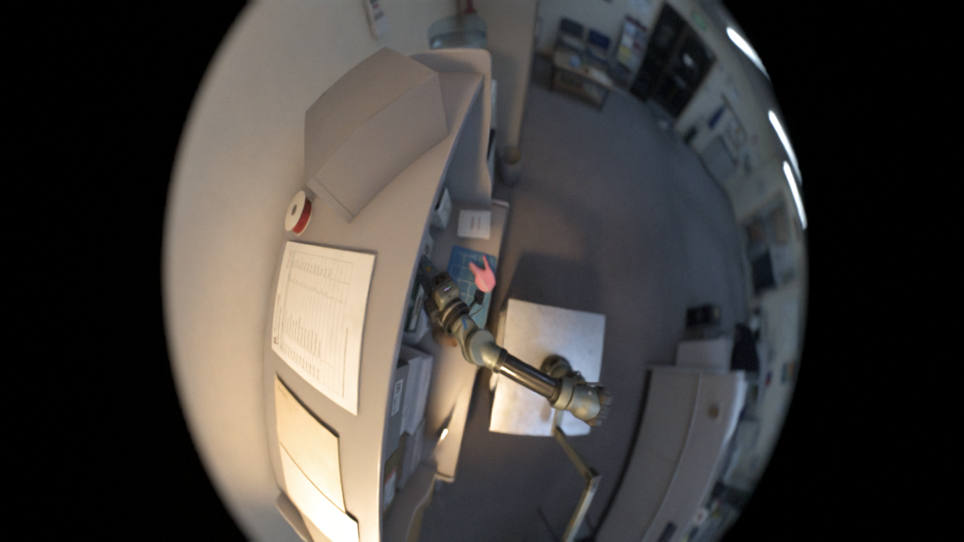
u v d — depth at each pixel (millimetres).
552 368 747
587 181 1775
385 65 218
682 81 1307
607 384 1345
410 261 258
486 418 1317
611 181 1790
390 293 248
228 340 110
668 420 828
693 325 1286
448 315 377
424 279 479
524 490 1147
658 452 775
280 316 229
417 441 614
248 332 178
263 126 139
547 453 1231
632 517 607
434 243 898
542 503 1097
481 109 465
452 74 362
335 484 163
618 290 1525
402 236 266
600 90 2259
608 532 718
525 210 1688
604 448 1200
